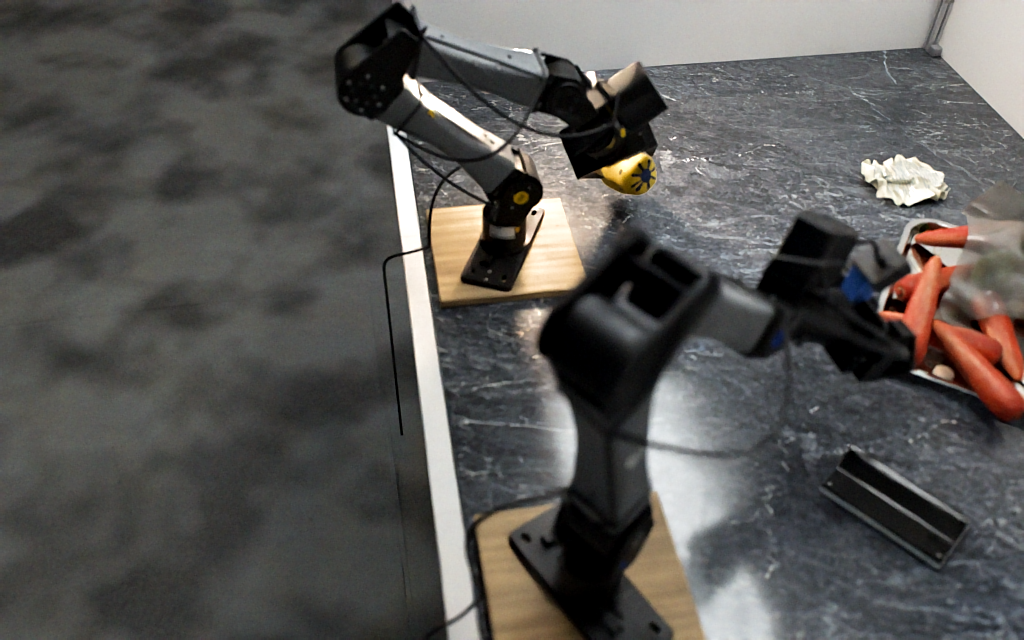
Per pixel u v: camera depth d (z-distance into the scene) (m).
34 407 2.151
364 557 1.880
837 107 1.667
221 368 2.249
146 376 2.226
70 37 3.439
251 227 2.645
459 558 0.994
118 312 2.384
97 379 2.217
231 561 1.868
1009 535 1.022
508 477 1.068
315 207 2.717
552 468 1.078
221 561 1.868
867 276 0.928
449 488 1.059
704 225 1.413
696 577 0.978
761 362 1.206
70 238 2.596
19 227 2.628
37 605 1.792
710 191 1.477
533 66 1.135
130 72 3.262
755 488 1.062
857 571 0.987
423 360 1.203
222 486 2.000
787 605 0.957
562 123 1.614
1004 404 1.102
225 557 1.875
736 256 1.361
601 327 0.653
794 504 1.047
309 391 2.200
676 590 0.952
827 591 0.969
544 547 0.975
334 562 1.871
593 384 0.653
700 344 1.229
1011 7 1.599
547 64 1.179
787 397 0.772
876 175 1.494
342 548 1.894
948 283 1.284
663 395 1.162
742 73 1.750
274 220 2.670
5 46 3.382
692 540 1.011
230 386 2.207
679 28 1.717
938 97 1.698
